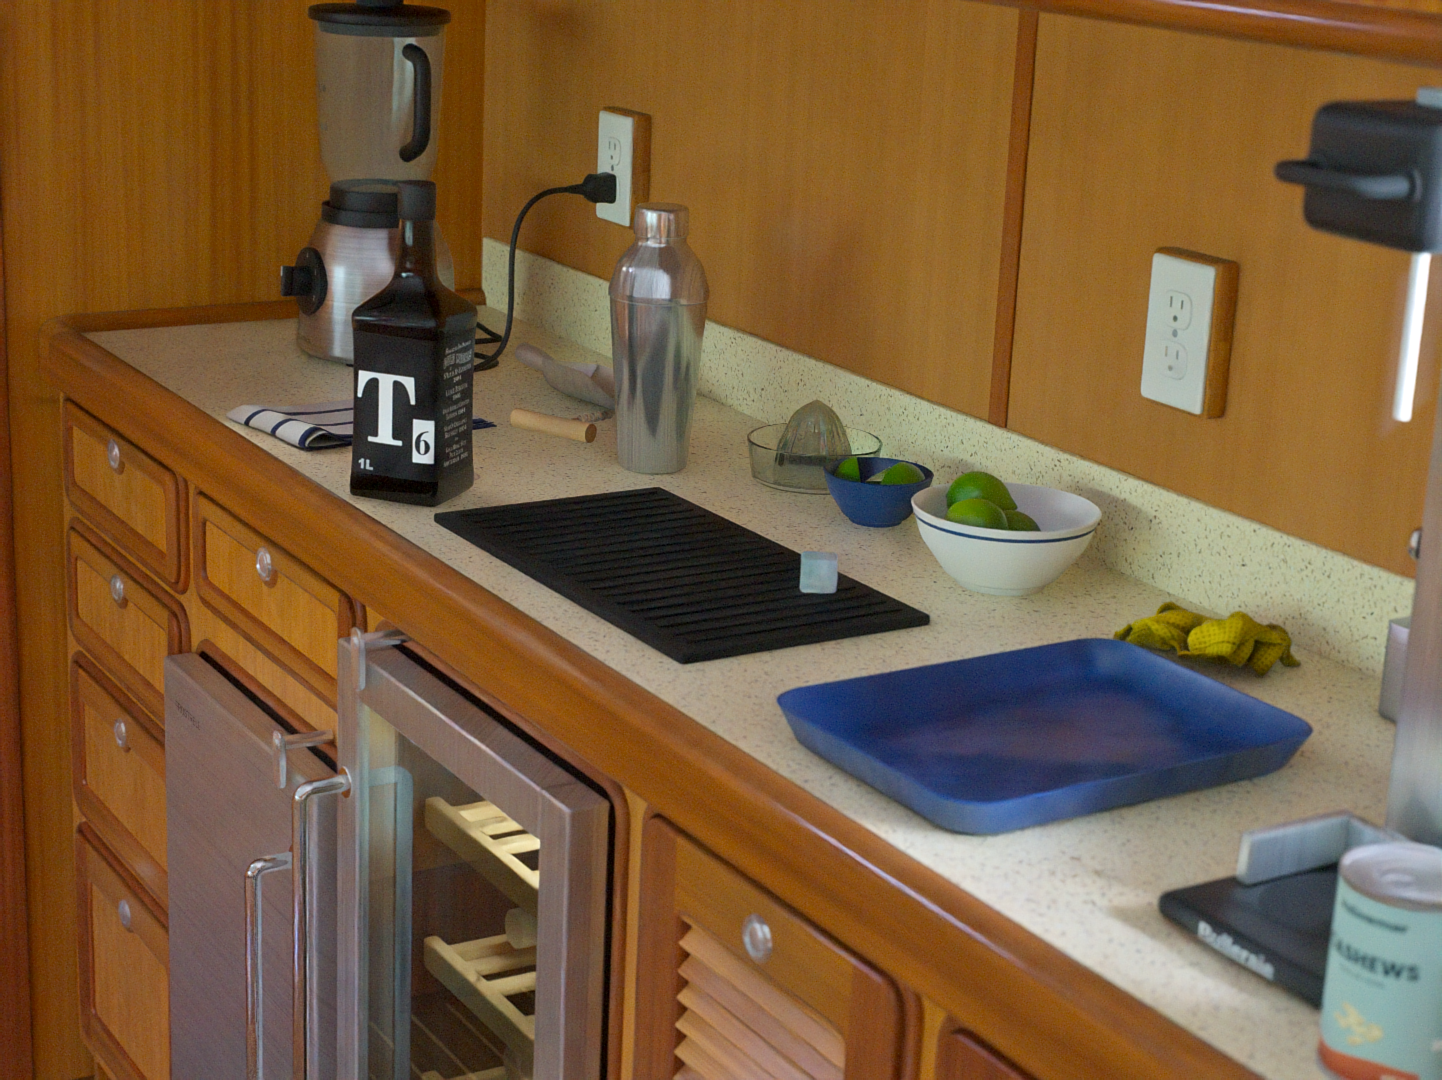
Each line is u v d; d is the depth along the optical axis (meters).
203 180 2.819
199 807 2.381
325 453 2.305
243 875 2.294
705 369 2.585
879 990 1.459
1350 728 1.719
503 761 1.794
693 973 1.660
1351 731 1.714
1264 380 1.899
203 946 2.416
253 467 2.207
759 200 2.478
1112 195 2.025
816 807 1.494
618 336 2.253
